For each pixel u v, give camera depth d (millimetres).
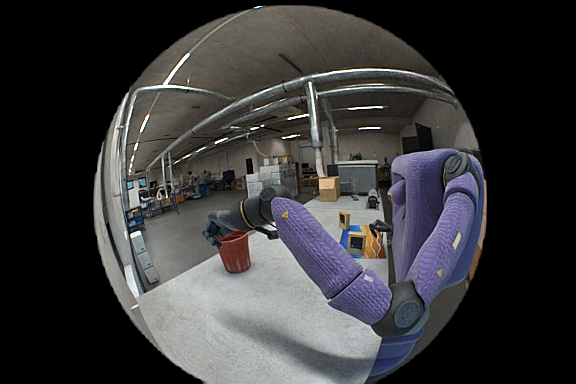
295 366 211
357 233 653
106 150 630
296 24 1144
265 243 880
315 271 205
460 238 122
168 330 244
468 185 134
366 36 1170
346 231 925
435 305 754
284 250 787
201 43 1116
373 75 1559
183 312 349
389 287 172
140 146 4796
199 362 173
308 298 452
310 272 211
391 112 5168
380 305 145
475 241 182
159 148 6647
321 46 1792
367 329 285
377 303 148
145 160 7919
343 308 170
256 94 2505
